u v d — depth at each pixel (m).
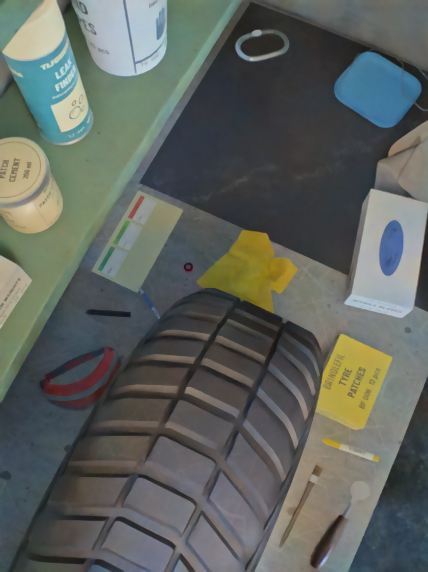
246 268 1.199
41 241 0.617
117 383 0.535
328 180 1.274
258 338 0.620
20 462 1.095
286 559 1.050
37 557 0.462
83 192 0.634
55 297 0.616
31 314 0.594
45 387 1.088
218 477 0.484
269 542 1.058
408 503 1.908
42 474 1.090
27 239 0.618
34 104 0.577
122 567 0.457
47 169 0.550
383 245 1.157
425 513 1.899
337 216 1.249
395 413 1.130
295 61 1.368
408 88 1.348
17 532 1.057
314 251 1.225
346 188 1.269
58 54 0.519
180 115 1.319
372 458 1.094
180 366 0.551
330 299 1.196
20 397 1.132
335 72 1.360
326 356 1.162
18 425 1.116
